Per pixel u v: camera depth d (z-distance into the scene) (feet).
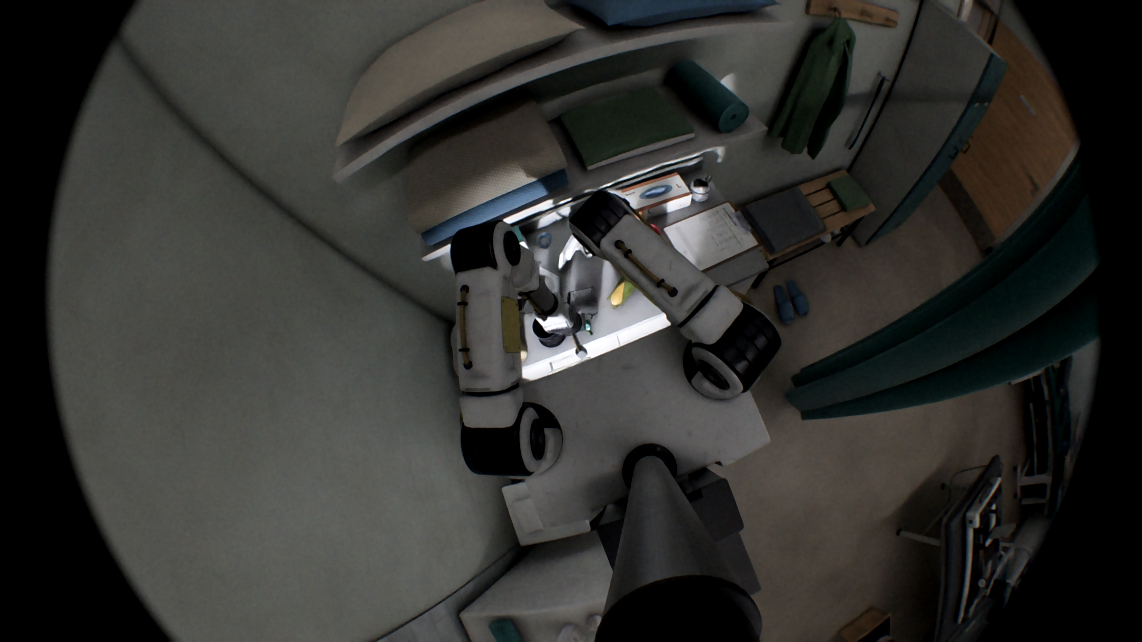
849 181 4.863
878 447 4.219
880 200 4.705
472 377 1.320
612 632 0.196
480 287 1.381
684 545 0.311
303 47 1.332
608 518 1.321
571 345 3.493
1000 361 0.765
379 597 1.632
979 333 0.925
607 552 1.169
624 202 1.567
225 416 1.230
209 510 0.750
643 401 1.694
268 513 1.209
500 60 1.427
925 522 2.957
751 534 4.349
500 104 2.483
